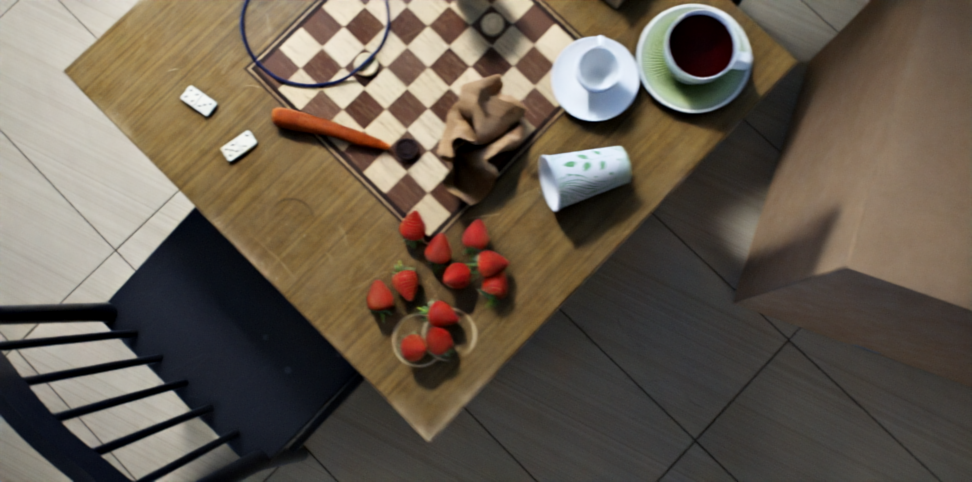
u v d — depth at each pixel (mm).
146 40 1245
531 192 1204
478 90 1173
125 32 1247
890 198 1324
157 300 1476
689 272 1927
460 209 1201
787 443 1870
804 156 1748
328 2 1249
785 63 1226
